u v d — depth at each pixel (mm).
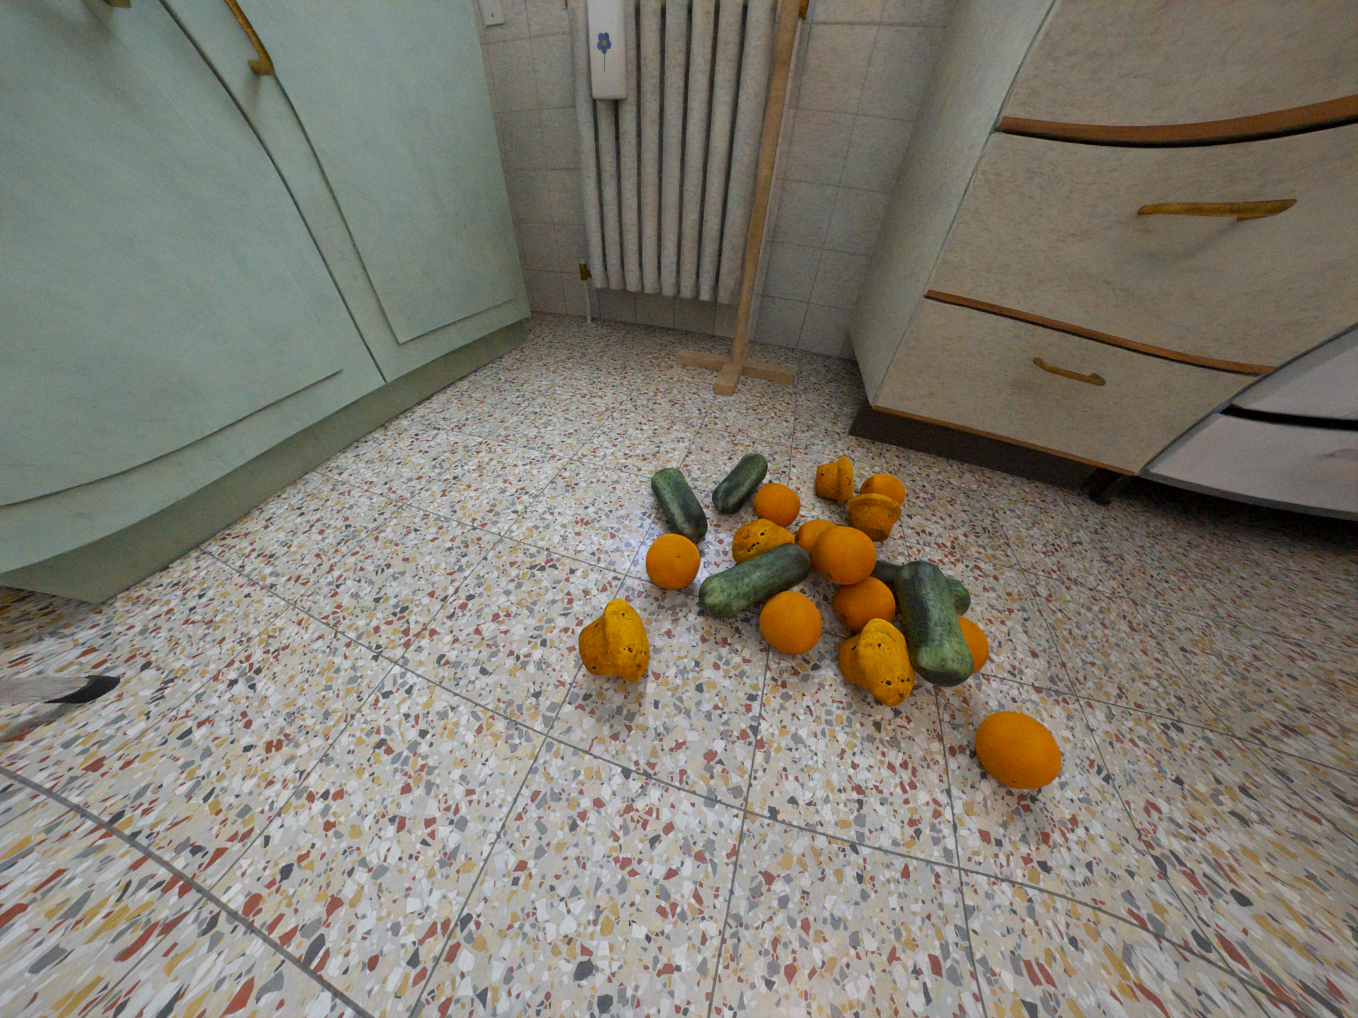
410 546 448
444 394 762
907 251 571
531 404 742
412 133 503
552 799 268
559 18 680
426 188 562
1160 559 509
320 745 273
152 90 291
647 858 244
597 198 846
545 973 191
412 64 464
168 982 180
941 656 288
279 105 356
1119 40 265
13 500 276
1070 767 290
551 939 204
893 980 194
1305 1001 205
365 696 309
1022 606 431
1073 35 269
